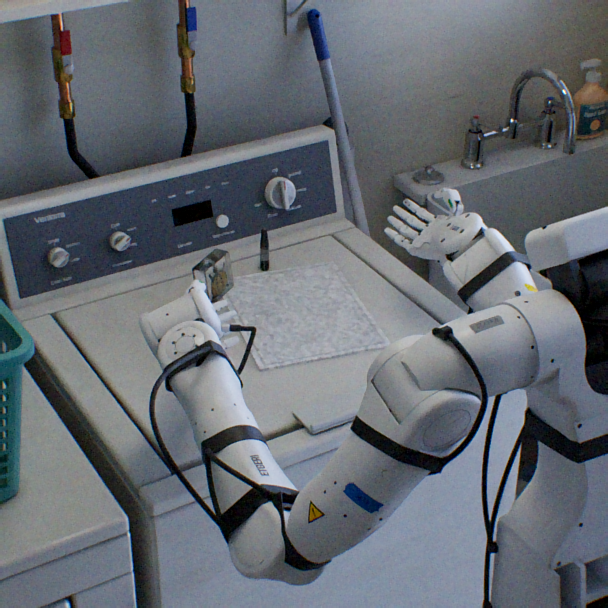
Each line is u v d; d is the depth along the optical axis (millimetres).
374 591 2097
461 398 1319
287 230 2392
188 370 1588
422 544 2106
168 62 2324
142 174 2226
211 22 2332
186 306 1664
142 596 1895
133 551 1870
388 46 2576
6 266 2129
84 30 2207
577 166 2864
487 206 2767
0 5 1837
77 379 1980
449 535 2135
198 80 2376
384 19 2539
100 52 2242
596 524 1493
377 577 2083
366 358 2037
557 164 2828
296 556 1403
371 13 2515
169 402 1929
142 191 2222
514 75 2800
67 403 1980
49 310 2153
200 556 1834
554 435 1456
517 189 2794
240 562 1432
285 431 1888
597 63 2826
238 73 2416
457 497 2096
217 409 1553
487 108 2804
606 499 1484
